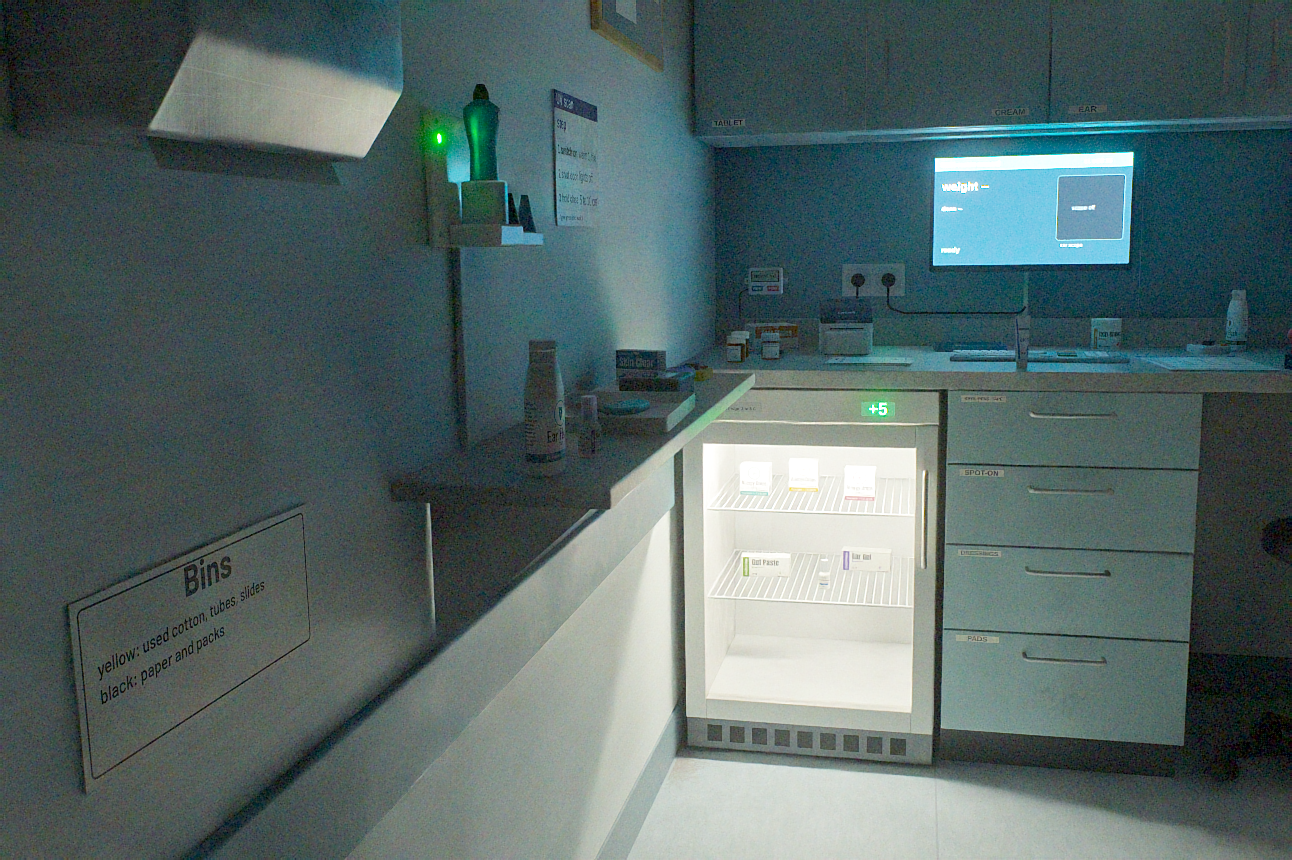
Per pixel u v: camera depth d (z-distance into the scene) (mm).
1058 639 2472
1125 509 2403
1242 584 2941
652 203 2379
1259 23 2461
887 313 3030
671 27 2529
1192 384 2320
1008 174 2838
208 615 899
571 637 1867
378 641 1192
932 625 2526
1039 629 2478
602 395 1754
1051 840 2282
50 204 732
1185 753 2657
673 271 2594
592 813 2009
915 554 2511
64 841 754
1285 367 2359
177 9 657
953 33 2595
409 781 1229
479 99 1321
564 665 1832
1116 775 2553
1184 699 2434
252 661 960
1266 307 2833
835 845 2276
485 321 1472
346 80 839
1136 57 2522
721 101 2727
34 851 728
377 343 1178
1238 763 2602
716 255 3104
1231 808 2398
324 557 1080
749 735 2671
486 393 1479
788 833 2325
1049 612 2468
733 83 2715
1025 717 2512
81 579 765
